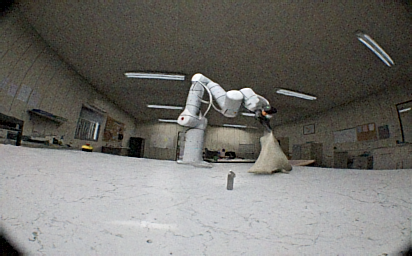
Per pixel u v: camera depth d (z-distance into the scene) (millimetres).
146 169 555
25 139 971
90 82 2803
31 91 1166
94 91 3180
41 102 1453
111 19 1078
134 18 1149
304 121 5250
